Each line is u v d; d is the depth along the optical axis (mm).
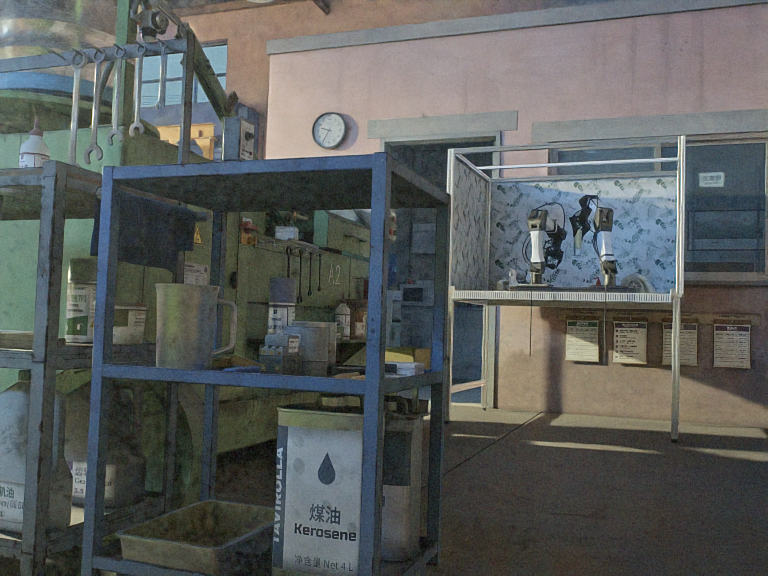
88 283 1747
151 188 1418
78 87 1859
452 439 3910
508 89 5629
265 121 10367
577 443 3918
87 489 1322
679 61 5228
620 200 5154
